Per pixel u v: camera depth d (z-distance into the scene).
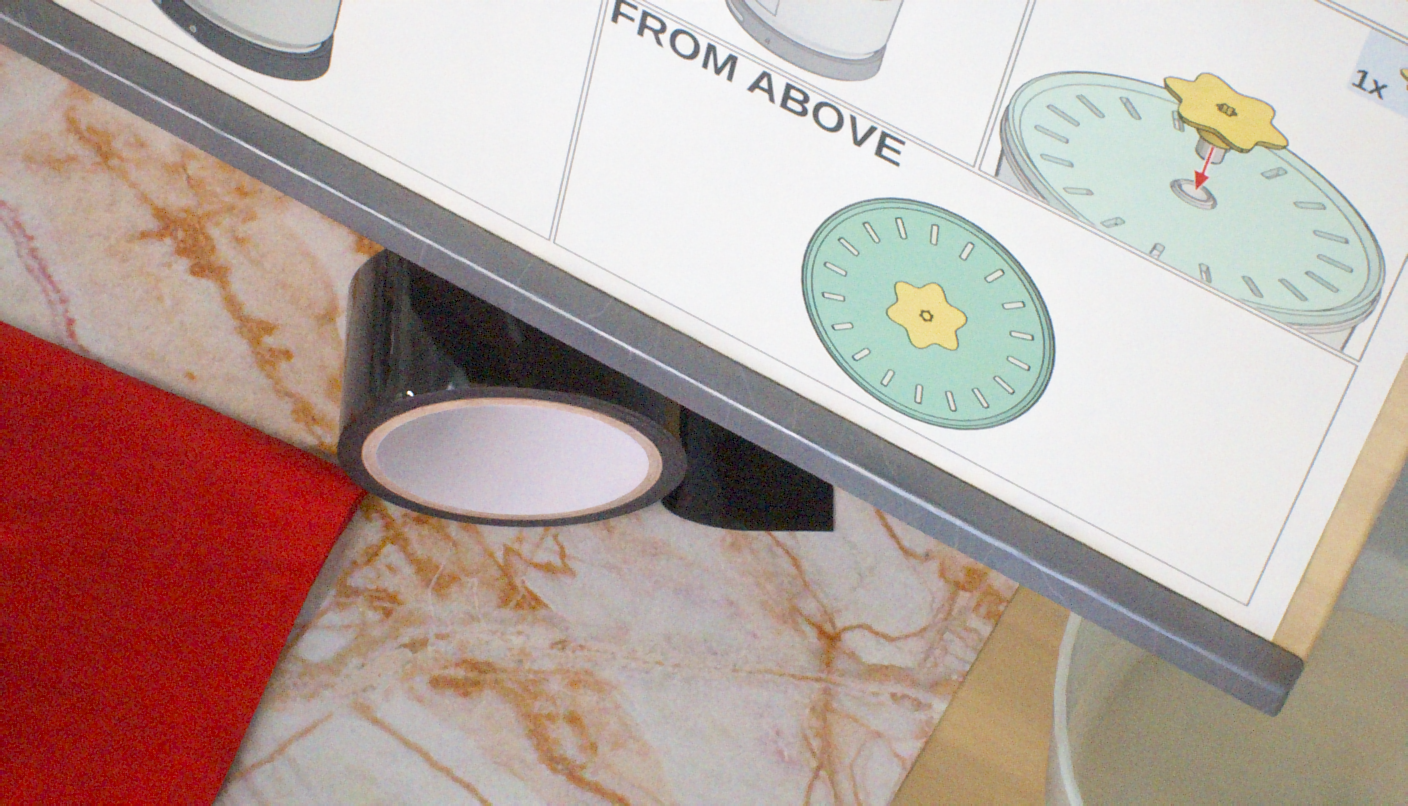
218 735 1.025
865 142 0.863
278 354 1.082
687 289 0.921
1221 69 0.801
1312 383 0.841
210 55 0.954
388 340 0.989
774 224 0.893
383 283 0.999
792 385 0.923
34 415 1.066
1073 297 0.861
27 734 1.027
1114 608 0.896
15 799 1.018
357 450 1.009
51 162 1.109
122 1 0.958
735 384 0.921
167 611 1.042
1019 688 1.040
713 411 0.923
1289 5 0.782
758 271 0.905
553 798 1.024
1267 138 0.806
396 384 0.981
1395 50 0.776
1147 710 1.037
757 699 1.037
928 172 0.859
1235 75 0.800
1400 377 0.829
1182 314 0.848
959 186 0.857
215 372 1.079
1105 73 0.817
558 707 1.036
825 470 0.916
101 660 1.036
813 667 1.041
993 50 0.828
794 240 0.893
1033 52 0.823
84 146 1.111
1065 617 1.049
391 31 0.917
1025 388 0.885
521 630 1.045
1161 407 0.868
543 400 0.977
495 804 1.023
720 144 0.886
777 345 0.917
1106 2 0.805
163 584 1.046
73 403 1.066
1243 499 0.873
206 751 1.023
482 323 0.978
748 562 1.055
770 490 1.064
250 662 1.032
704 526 1.059
